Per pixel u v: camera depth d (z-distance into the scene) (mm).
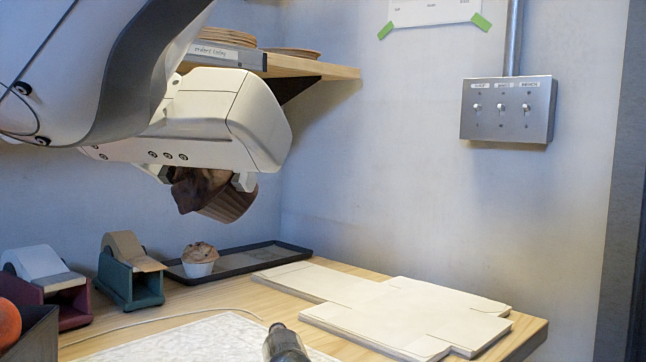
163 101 372
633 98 794
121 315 824
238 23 1220
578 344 885
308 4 1277
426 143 1069
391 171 1134
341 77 1096
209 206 447
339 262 1191
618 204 817
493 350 743
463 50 999
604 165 840
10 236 896
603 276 839
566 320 897
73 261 983
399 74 1104
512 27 897
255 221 1327
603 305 842
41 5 146
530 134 877
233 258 1176
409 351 696
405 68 1093
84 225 992
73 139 194
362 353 718
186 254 1006
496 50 953
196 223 1189
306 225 1330
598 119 842
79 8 145
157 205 1107
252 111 347
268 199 1354
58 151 941
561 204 890
